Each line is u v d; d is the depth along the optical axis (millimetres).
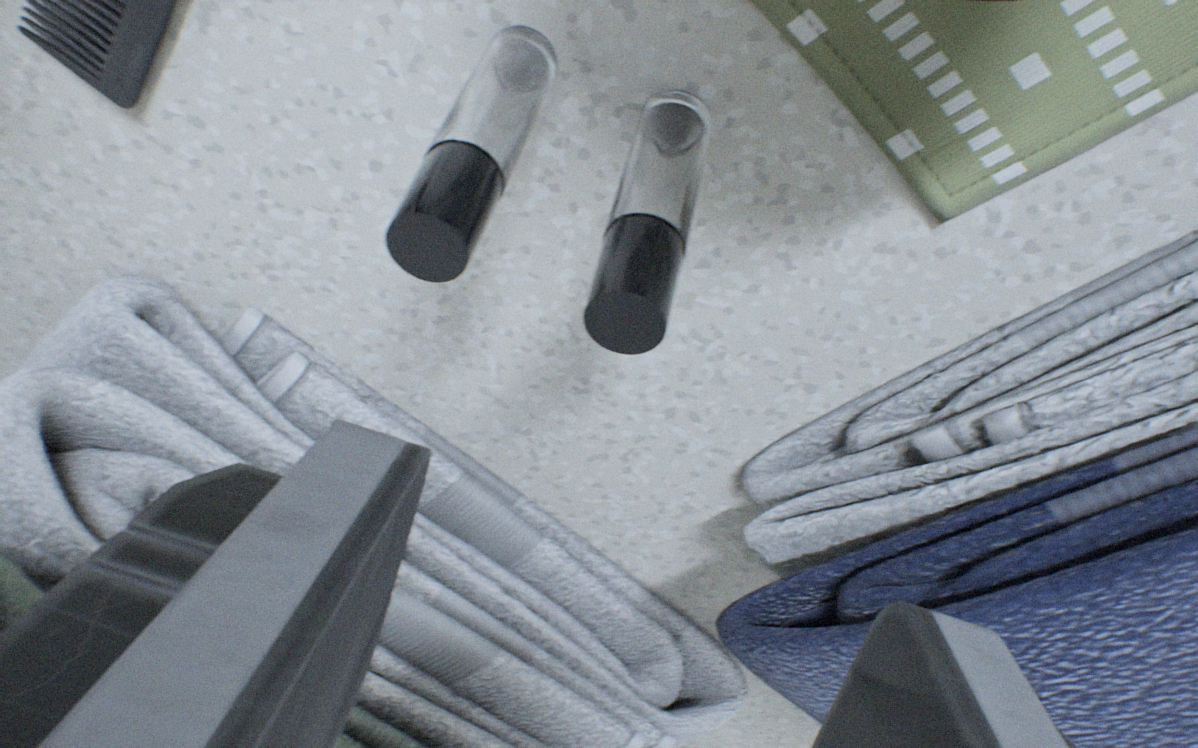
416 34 259
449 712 341
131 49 273
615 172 278
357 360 360
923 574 257
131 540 52
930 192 259
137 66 277
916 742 59
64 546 277
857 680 70
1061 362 271
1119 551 215
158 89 289
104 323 322
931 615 65
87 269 353
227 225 323
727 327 312
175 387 325
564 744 381
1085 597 220
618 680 402
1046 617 227
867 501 295
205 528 55
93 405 294
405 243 199
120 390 298
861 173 263
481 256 311
